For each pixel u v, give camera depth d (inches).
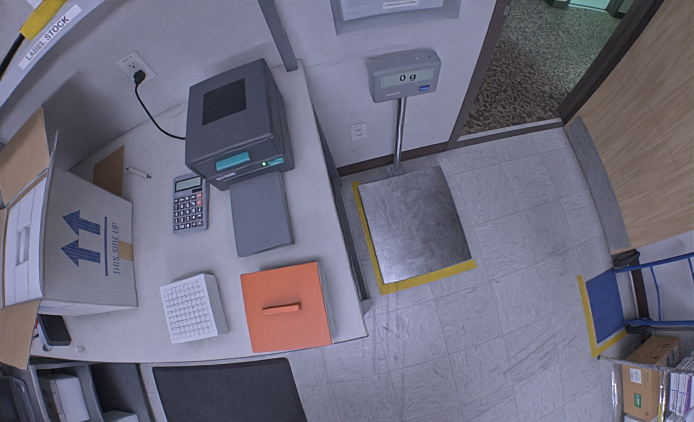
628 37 31.10
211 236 24.81
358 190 59.22
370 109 43.40
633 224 43.47
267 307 19.98
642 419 29.78
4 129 16.51
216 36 23.41
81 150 28.95
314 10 24.08
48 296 12.65
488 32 30.13
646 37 26.09
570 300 51.63
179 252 24.67
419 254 54.72
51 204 14.83
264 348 19.16
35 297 12.63
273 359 54.06
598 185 53.73
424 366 51.58
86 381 35.48
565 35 72.78
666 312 37.58
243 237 23.27
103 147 29.96
